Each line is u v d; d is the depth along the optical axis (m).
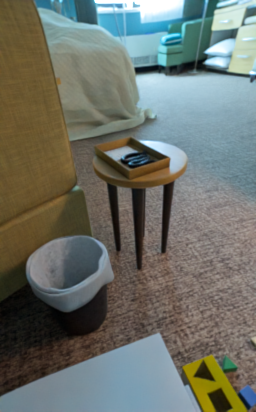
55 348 0.778
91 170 1.756
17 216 0.736
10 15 0.545
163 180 0.705
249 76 3.965
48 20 2.234
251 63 3.826
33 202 0.737
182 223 1.242
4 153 0.622
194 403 0.499
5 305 0.908
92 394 0.508
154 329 0.811
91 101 2.198
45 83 0.625
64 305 0.626
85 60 1.996
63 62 1.966
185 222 1.247
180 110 2.867
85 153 1.998
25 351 0.776
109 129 2.321
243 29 3.912
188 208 1.343
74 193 0.837
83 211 0.896
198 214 1.296
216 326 0.813
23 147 0.647
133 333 0.803
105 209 1.368
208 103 3.042
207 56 4.668
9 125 0.604
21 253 0.775
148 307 0.874
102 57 2.013
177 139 2.160
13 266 0.774
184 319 0.835
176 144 2.071
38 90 0.619
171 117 2.672
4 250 0.726
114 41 2.043
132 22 4.744
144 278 0.975
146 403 0.493
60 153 0.732
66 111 2.177
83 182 1.621
